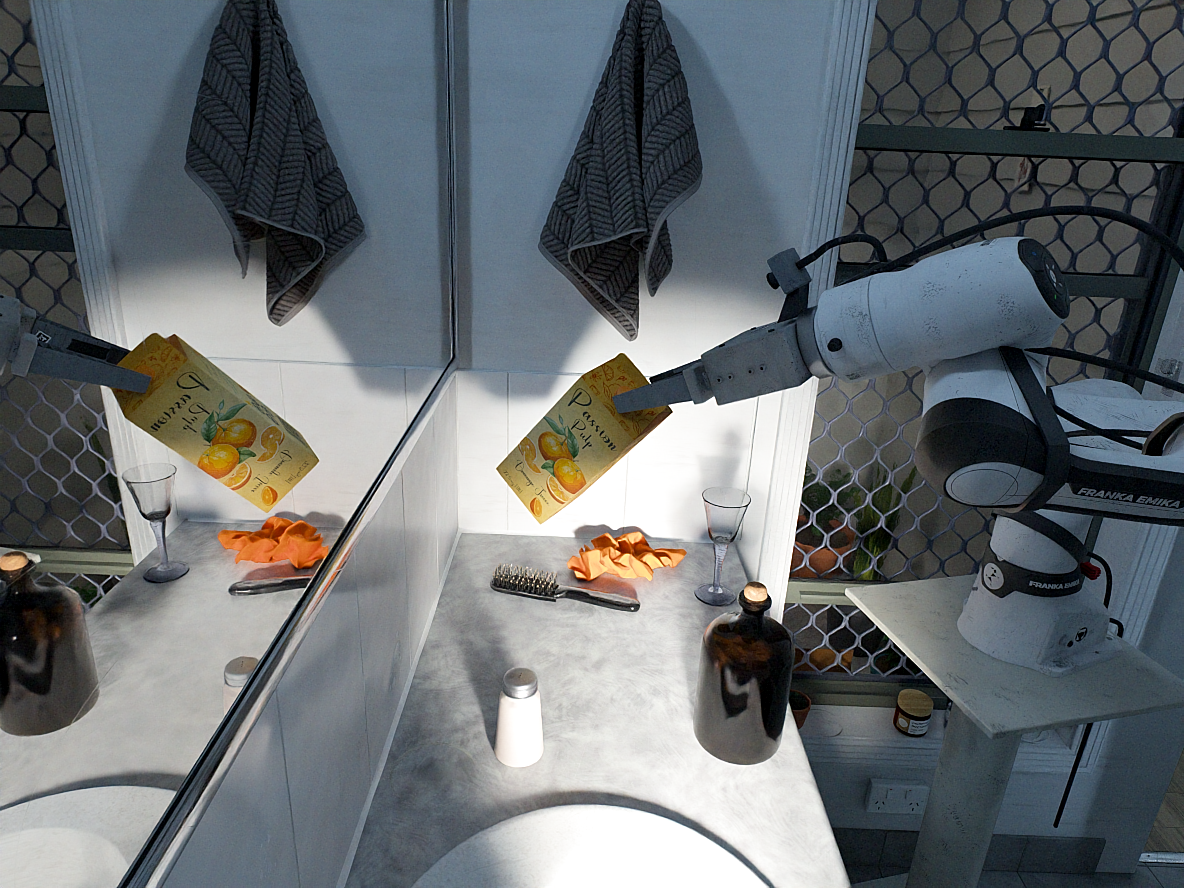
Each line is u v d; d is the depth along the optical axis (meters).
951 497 0.664
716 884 0.774
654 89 1.109
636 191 1.136
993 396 0.637
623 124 1.130
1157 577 1.444
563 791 0.880
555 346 1.317
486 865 0.769
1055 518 1.051
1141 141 1.286
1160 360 1.389
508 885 0.750
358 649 0.796
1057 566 1.070
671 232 1.249
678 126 1.106
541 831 0.809
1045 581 1.075
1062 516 1.049
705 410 1.346
